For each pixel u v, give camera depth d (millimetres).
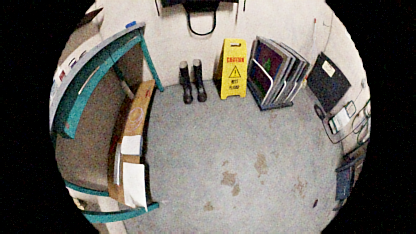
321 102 1050
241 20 665
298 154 712
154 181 648
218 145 832
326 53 671
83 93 157
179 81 1245
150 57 819
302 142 773
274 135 852
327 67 704
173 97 1147
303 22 467
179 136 882
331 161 526
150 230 338
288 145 780
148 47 763
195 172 711
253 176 669
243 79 968
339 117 572
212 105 1063
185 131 908
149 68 978
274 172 662
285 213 402
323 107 1012
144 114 784
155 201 544
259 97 1052
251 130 895
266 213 458
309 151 701
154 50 815
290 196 496
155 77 1011
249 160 747
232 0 429
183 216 492
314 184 471
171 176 685
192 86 1239
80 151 250
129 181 458
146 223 382
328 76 745
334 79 623
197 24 685
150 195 570
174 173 701
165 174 691
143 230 312
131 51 720
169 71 1087
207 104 1072
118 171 456
